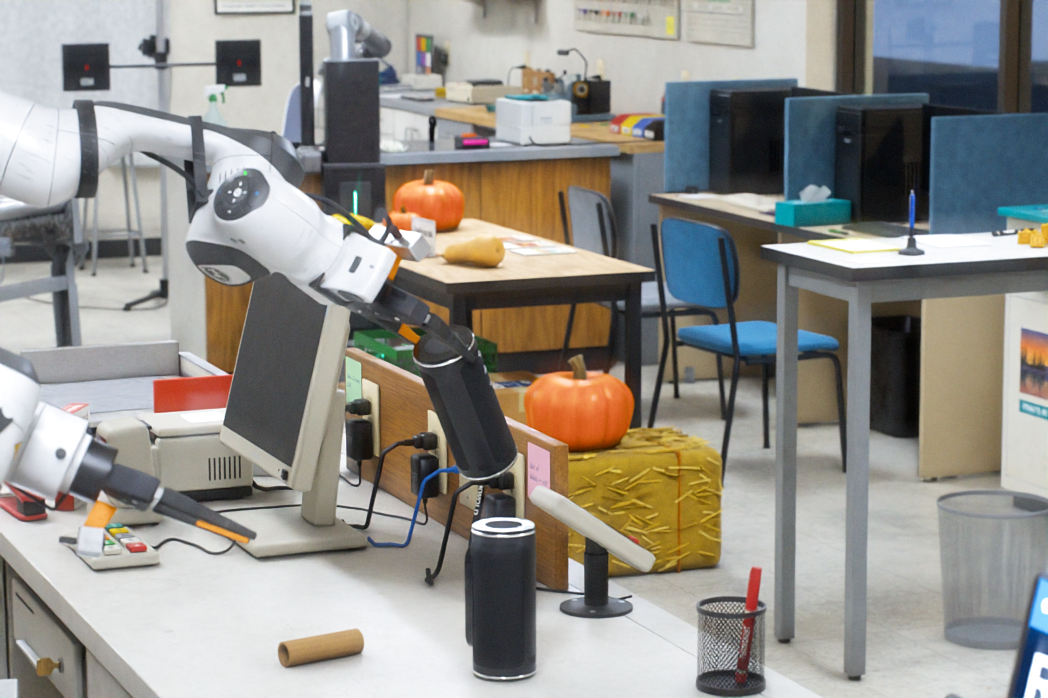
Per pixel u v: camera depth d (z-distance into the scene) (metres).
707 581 7.394
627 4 12.061
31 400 2.608
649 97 11.951
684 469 7.447
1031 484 8.147
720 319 10.520
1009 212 8.110
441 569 3.729
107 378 4.820
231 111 14.493
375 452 4.242
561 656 3.292
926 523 8.079
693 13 11.445
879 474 8.782
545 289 7.941
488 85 13.173
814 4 10.568
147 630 3.420
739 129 10.222
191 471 4.139
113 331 11.849
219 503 4.152
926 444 8.645
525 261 8.240
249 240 2.974
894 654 6.662
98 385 4.748
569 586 3.632
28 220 9.657
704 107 10.364
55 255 9.996
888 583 7.363
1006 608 6.913
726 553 7.714
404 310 3.072
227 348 10.182
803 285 6.547
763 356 9.134
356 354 4.319
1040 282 6.483
